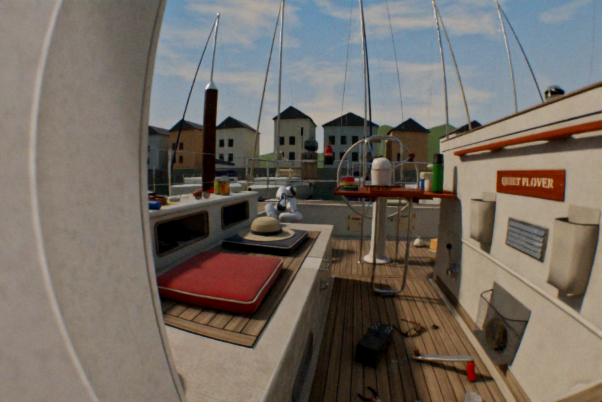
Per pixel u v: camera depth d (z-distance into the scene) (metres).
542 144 0.624
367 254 2.494
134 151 0.166
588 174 0.417
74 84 0.105
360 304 1.476
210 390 0.352
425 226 3.051
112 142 0.144
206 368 0.410
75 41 0.097
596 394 0.170
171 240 1.218
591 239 0.383
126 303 0.153
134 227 0.168
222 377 0.391
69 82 0.101
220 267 0.848
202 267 0.833
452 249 1.451
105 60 0.125
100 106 0.129
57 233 0.102
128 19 0.134
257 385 0.381
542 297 0.571
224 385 0.371
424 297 1.507
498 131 0.921
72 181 0.113
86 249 0.123
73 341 0.100
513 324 0.697
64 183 0.107
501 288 0.836
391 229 3.140
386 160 2.187
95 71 0.119
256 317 0.627
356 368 0.902
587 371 0.288
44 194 0.094
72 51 0.097
